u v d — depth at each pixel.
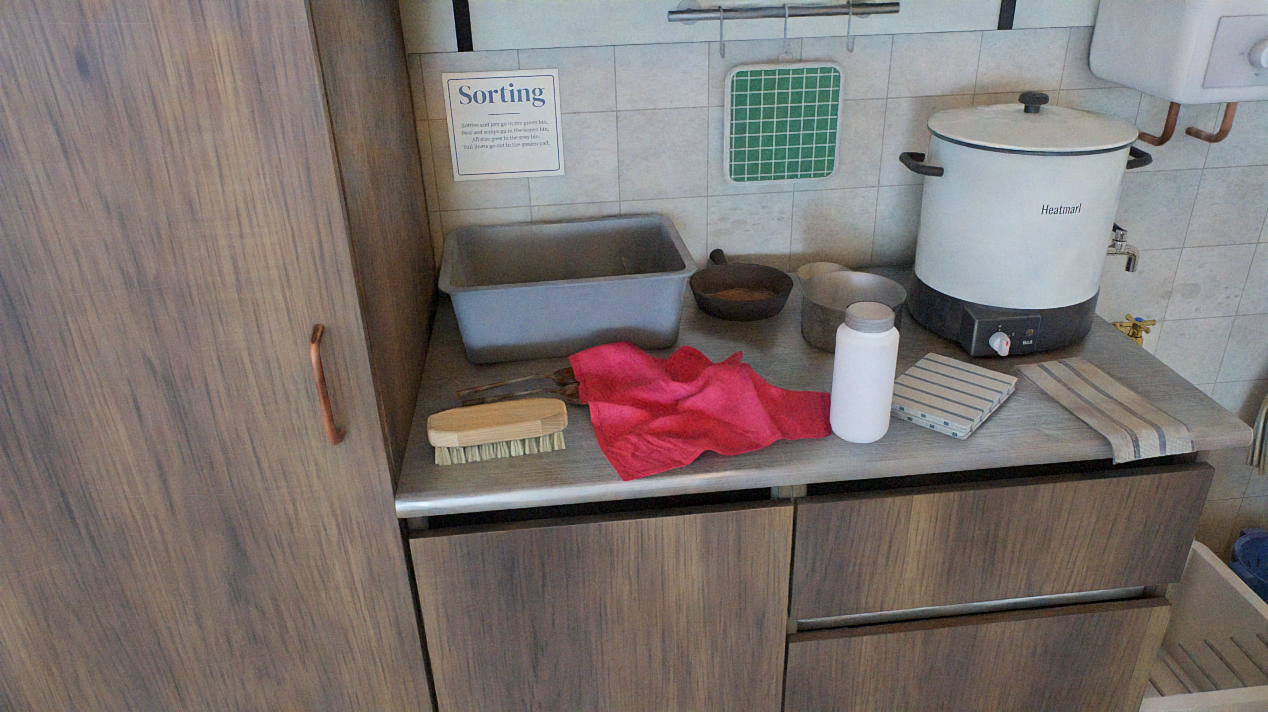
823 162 1.478
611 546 1.129
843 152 1.542
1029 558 1.216
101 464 0.999
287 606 1.115
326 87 0.867
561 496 1.064
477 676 1.202
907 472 1.104
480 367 1.332
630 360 1.263
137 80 0.827
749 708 1.287
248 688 1.167
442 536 1.094
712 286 1.551
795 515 1.150
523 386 1.277
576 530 1.112
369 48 1.098
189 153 0.861
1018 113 1.293
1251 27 1.242
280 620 1.124
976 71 1.504
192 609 1.101
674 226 1.475
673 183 1.534
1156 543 1.230
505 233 1.496
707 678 1.251
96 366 0.947
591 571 1.143
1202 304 1.760
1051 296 1.285
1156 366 1.287
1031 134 1.218
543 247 1.513
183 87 0.834
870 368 1.070
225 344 0.952
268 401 0.987
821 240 1.611
